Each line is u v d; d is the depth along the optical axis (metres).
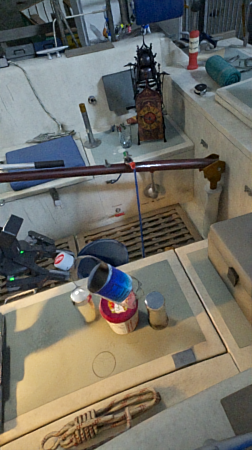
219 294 0.950
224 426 0.437
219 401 0.456
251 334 0.857
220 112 1.310
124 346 0.878
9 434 0.785
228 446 0.392
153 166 1.175
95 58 1.641
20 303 1.031
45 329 0.951
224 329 0.875
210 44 1.852
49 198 1.535
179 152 1.570
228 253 0.857
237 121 1.239
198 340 0.862
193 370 0.814
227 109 1.317
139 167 1.159
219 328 0.879
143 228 1.699
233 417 0.435
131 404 0.782
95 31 3.627
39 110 1.729
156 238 1.674
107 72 1.684
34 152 1.612
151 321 0.873
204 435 0.433
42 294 1.043
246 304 0.848
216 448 0.389
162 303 0.812
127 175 1.574
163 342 0.870
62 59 1.634
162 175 1.642
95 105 1.762
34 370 0.873
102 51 1.643
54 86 1.678
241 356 0.824
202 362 0.824
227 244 0.870
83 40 3.382
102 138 1.732
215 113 1.311
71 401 0.807
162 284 1.000
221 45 1.812
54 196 1.508
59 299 1.017
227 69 1.393
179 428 0.441
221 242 0.883
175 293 0.971
